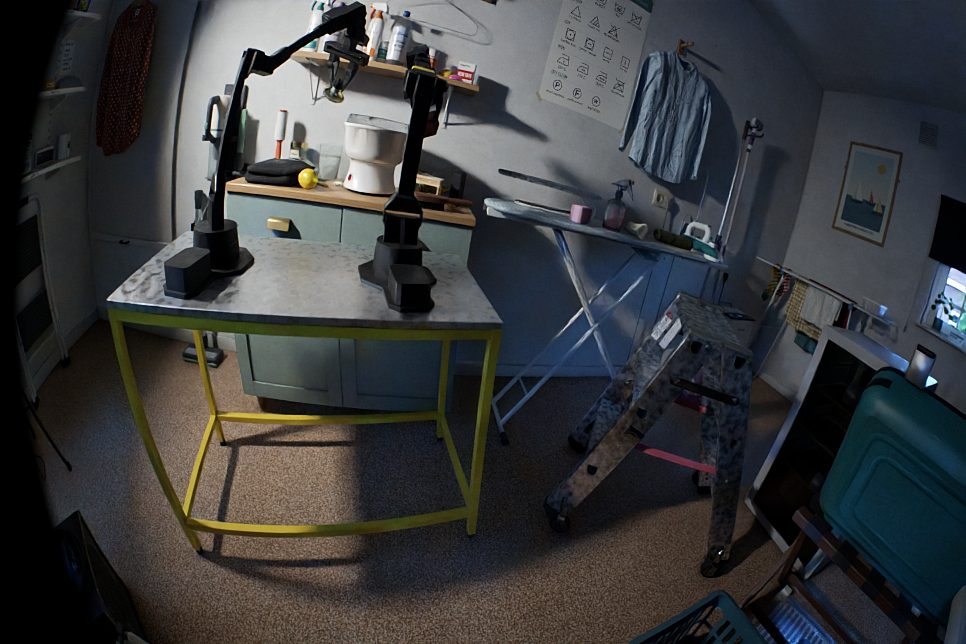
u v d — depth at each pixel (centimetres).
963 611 17.1
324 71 101.5
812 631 74.9
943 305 153.8
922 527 34.1
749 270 260.1
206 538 43.2
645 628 80.1
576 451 148.7
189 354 85.7
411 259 76.0
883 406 43.5
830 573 101.7
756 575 102.4
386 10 97.5
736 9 177.2
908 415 39.3
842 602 86.7
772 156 232.8
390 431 121.8
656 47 164.5
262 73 47.3
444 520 85.6
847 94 221.2
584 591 88.9
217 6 61.0
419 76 63.9
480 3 121.7
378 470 102.9
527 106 147.5
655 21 158.9
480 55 130.3
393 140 100.1
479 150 144.7
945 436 32.5
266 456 81.0
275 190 77.4
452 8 117.4
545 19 136.3
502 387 177.3
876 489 44.9
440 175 140.4
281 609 45.1
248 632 33.1
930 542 31.9
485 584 81.9
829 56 189.5
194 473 47.5
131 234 59.7
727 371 88.6
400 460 111.4
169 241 76.7
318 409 112.8
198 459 51.8
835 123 234.5
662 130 171.2
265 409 96.8
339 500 84.7
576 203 174.8
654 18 158.0
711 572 98.1
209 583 34.2
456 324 69.8
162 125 60.1
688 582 98.0
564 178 167.5
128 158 49.5
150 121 54.4
